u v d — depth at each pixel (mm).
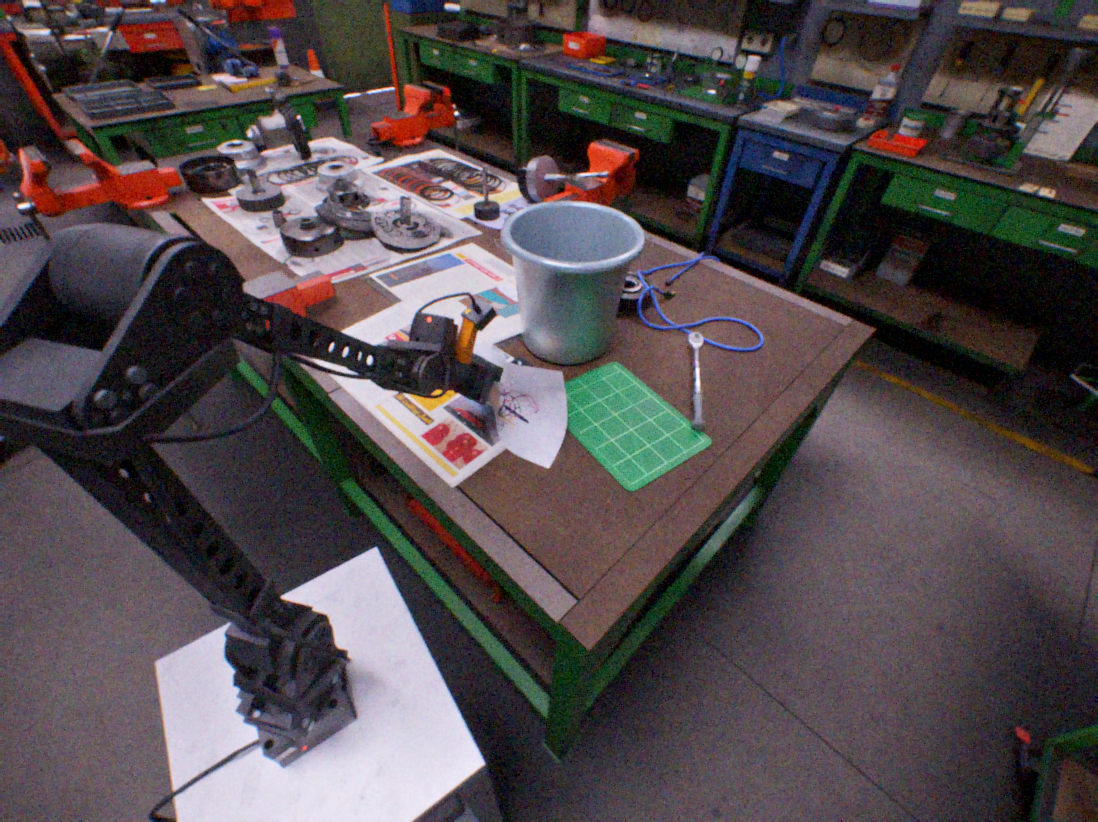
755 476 1715
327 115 5148
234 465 1930
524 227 1046
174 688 629
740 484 918
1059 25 1953
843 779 1288
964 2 2038
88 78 2849
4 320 272
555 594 730
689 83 2924
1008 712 1413
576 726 1130
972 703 1426
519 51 3370
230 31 4650
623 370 1095
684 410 1016
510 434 947
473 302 770
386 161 1945
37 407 247
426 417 975
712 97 2672
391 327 1180
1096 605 1651
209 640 671
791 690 1433
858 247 2853
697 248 3004
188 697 623
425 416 977
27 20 2774
